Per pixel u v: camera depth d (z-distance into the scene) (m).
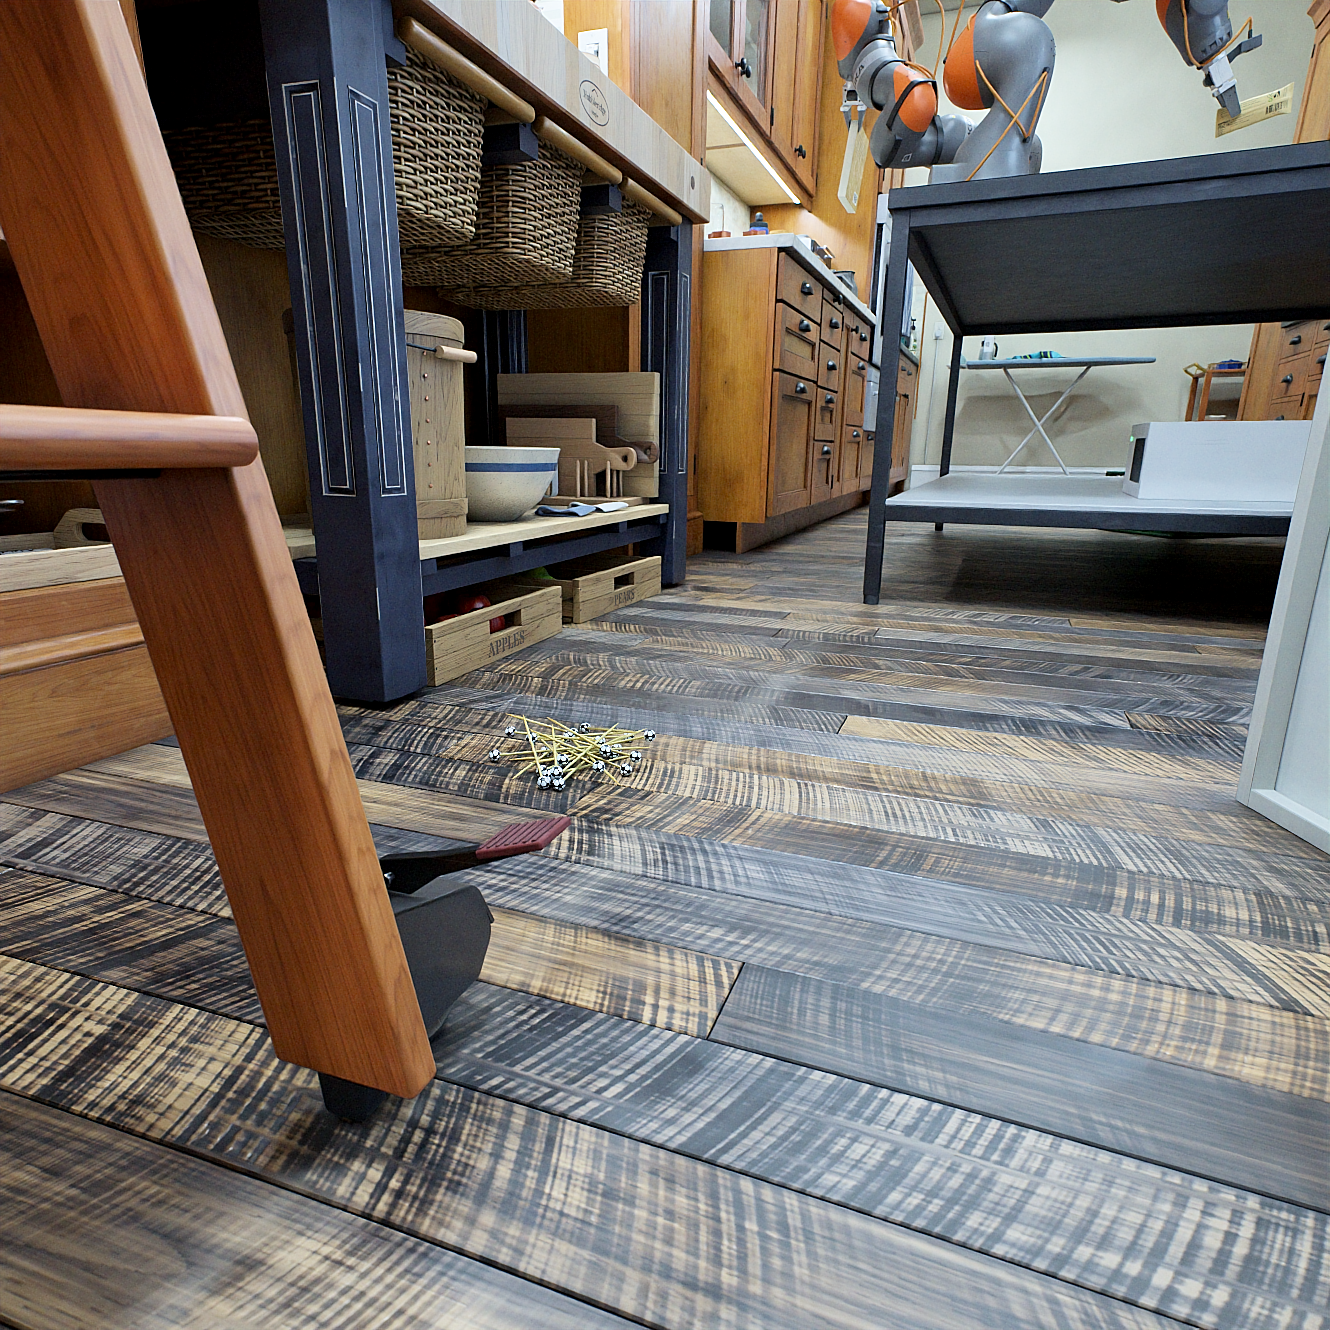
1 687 0.838
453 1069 0.486
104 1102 0.464
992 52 2.000
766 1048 0.505
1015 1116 0.460
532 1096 0.467
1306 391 3.806
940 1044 0.512
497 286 1.762
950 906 0.664
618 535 1.823
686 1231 0.391
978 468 6.302
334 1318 0.353
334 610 1.099
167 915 0.639
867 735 1.048
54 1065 0.491
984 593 2.072
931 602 1.944
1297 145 1.478
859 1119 0.455
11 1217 0.399
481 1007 0.538
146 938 0.610
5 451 0.276
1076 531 3.605
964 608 1.877
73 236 0.373
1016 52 1.980
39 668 0.872
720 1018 0.530
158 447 0.323
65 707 0.896
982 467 6.293
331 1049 0.435
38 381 1.067
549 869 0.709
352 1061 0.432
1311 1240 0.398
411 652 1.144
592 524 1.649
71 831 0.771
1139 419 5.902
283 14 0.936
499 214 1.390
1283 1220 0.407
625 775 0.906
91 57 0.349
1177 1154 0.440
